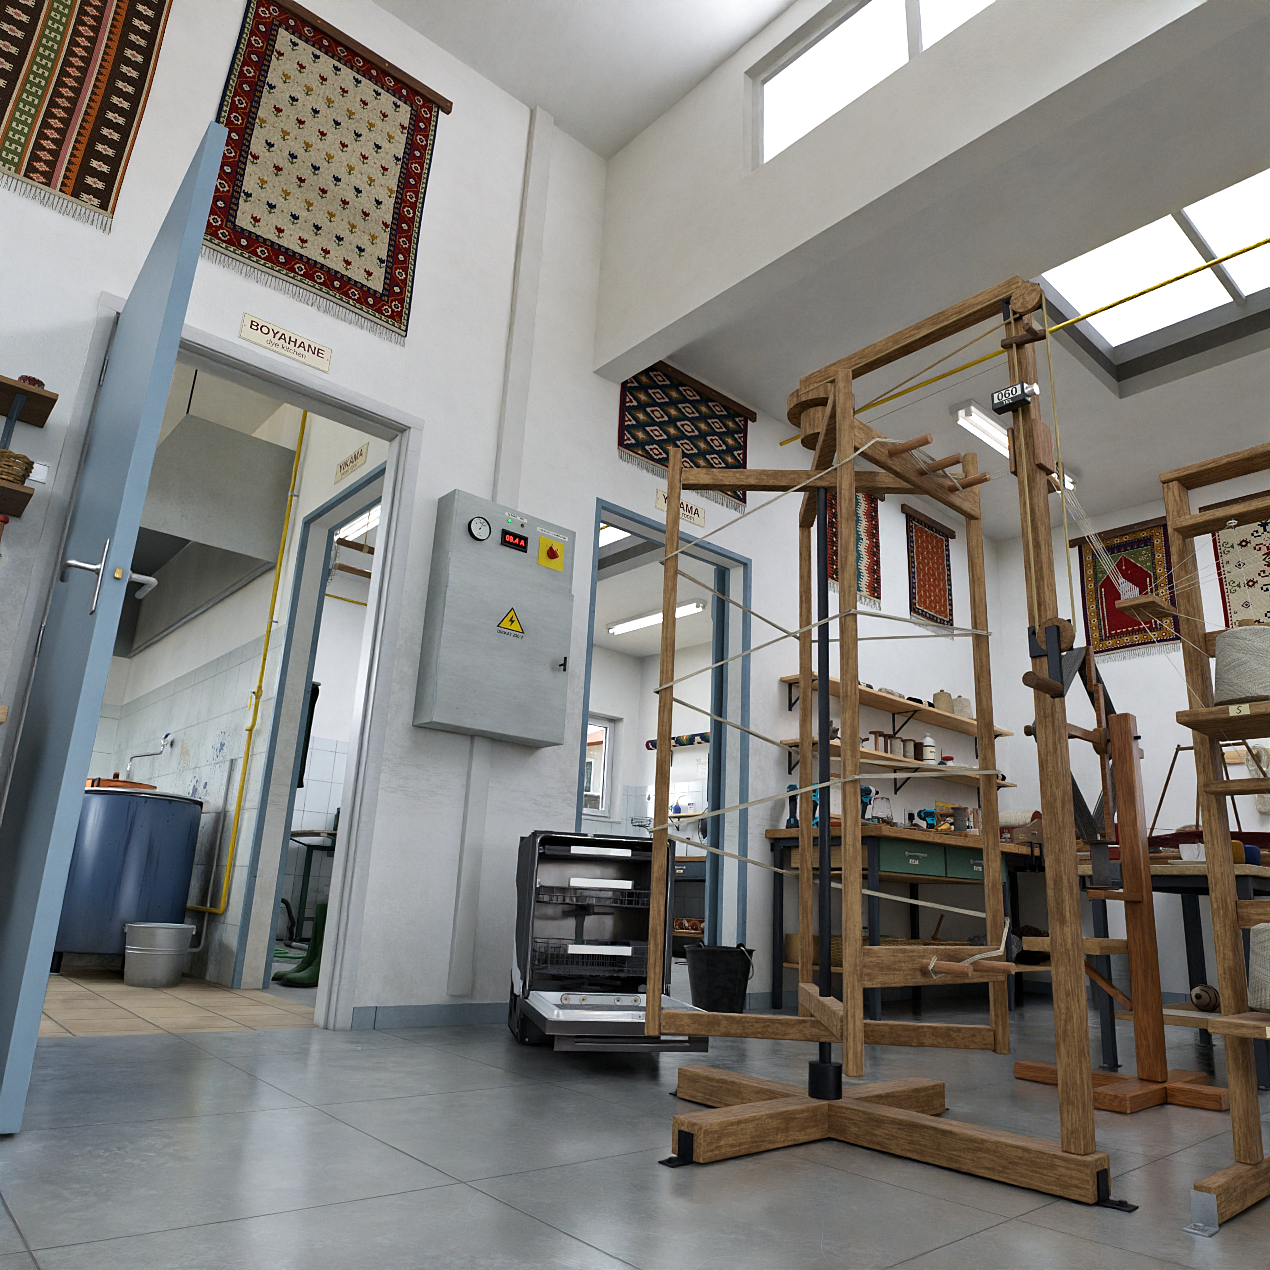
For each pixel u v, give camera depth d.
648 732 9.689
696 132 3.917
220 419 5.281
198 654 5.281
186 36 3.105
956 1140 1.617
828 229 3.177
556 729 3.462
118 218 2.851
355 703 3.248
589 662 3.815
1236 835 3.118
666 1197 1.407
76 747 1.662
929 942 4.183
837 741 4.846
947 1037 1.879
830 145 3.251
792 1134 1.743
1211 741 1.672
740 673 4.485
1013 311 1.912
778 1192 1.457
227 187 3.101
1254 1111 1.511
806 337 4.262
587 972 2.836
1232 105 2.897
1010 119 2.683
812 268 3.379
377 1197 1.334
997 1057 2.957
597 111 4.160
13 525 2.518
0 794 2.380
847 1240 1.252
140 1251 1.079
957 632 5.897
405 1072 2.271
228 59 3.197
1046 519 1.797
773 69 3.685
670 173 4.000
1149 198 3.309
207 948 4.117
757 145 3.655
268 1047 2.498
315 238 3.295
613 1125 1.848
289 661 4.196
